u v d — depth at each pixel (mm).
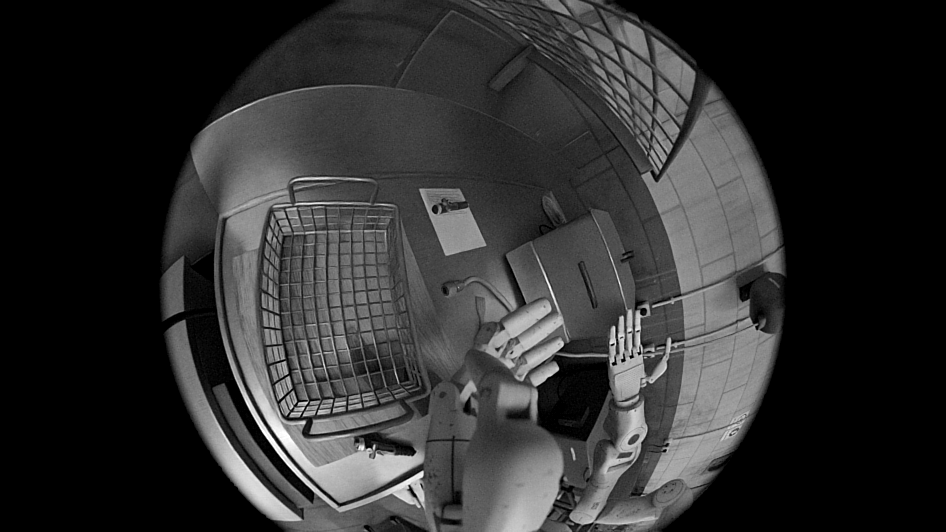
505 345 108
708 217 313
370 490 149
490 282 446
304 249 225
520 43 119
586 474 476
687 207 396
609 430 236
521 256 449
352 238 282
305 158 181
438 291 361
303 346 192
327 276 243
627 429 188
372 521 367
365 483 153
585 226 315
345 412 144
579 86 122
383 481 173
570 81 125
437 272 371
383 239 318
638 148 116
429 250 373
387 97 166
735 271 220
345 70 92
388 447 199
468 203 480
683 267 485
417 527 493
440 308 353
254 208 161
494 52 140
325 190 264
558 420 642
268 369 103
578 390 813
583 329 375
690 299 472
